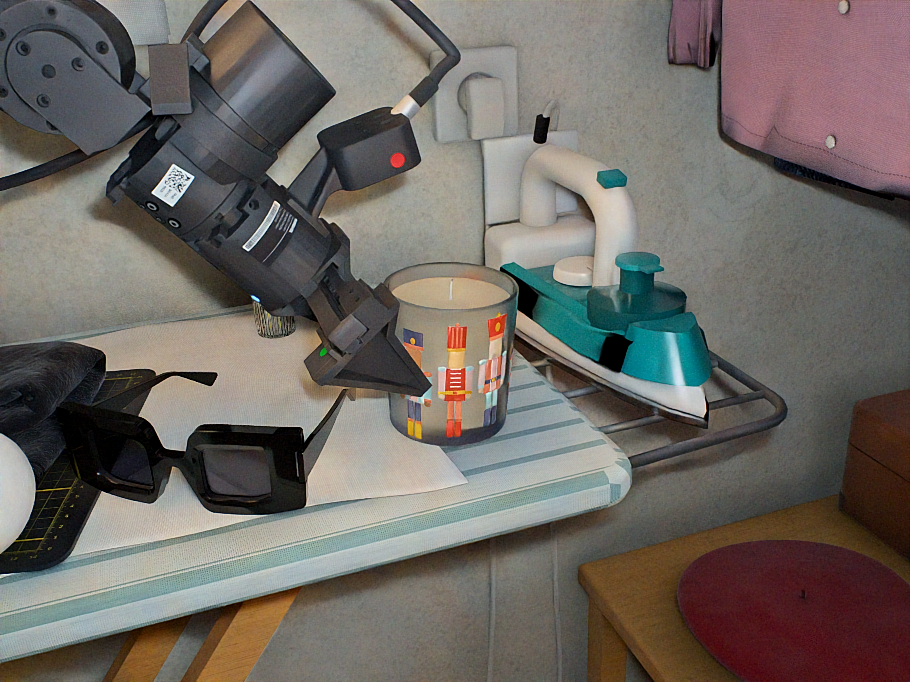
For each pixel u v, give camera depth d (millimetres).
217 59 434
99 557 476
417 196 855
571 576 1102
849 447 1101
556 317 688
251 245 471
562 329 679
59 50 404
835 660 858
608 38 862
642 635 953
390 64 801
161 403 636
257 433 479
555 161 720
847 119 648
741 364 1070
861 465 1085
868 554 1059
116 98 417
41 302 774
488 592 1066
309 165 492
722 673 899
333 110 798
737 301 1033
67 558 476
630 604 998
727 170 963
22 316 773
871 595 929
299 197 497
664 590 1017
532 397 620
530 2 823
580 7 841
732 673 899
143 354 717
